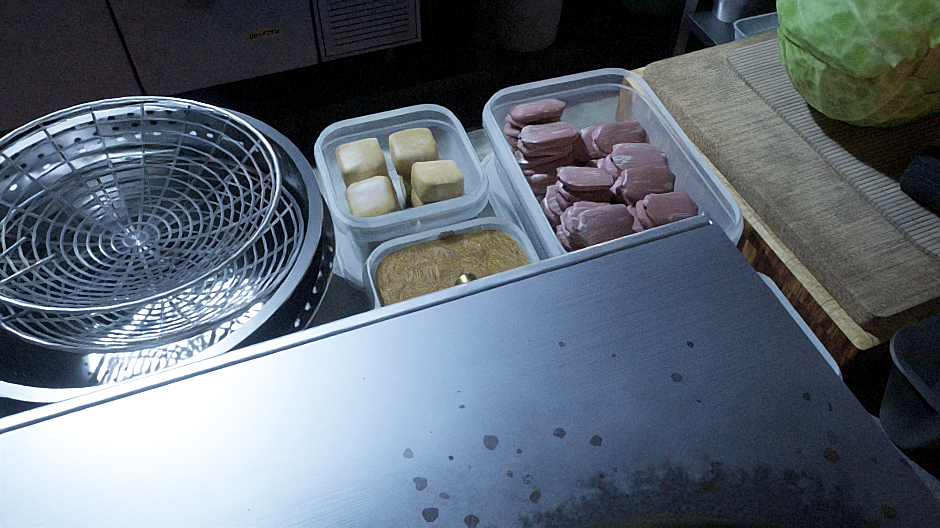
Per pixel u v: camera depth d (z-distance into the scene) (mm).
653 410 402
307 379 413
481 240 606
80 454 385
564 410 402
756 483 376
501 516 365
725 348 427
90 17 1588
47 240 546
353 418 398
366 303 663
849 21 577
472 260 593
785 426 396
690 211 652
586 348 427
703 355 424
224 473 379
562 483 376
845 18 579
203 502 369
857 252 592
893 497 372
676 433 394
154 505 368
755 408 403
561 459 384
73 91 1693
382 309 444
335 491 373
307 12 1754
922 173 599
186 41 1701
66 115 1728
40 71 1633
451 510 367
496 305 446
